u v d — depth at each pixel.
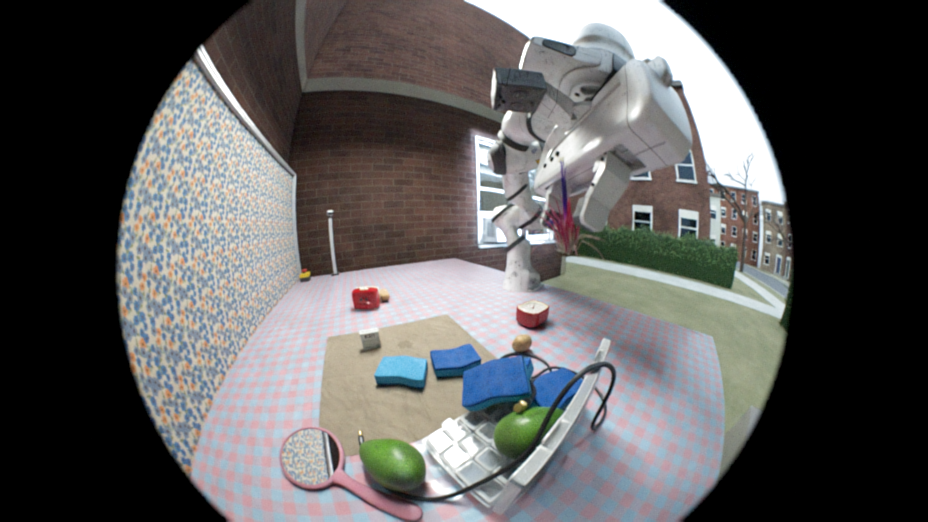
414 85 1.540
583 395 0.126
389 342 0.480
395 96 1.485
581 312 0.599
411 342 0.485
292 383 0.274
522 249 0.814
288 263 0.906
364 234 1.694
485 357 0.420
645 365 0.275
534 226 0.783
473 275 1.153
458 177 2.088
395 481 0.113
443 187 2.020
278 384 0.256
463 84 1.821
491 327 0.558
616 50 0.054
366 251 1.735
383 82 1.363
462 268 1.342
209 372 0.138
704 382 0.121
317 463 0.127
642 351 0.324
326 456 0.144
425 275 1.175
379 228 1.759
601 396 0.241
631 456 0.105
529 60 0.100
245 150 0.320
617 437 0.151
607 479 0.092
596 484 0.093
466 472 0.160
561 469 0.138
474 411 0.246
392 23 1.029
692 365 0.188
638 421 0.158
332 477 0.114
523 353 0.415
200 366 0.115
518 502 0.106
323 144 1.284
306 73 0.838
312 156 1.262
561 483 0.117
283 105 0.695
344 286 0.965
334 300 0.762
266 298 0.565
